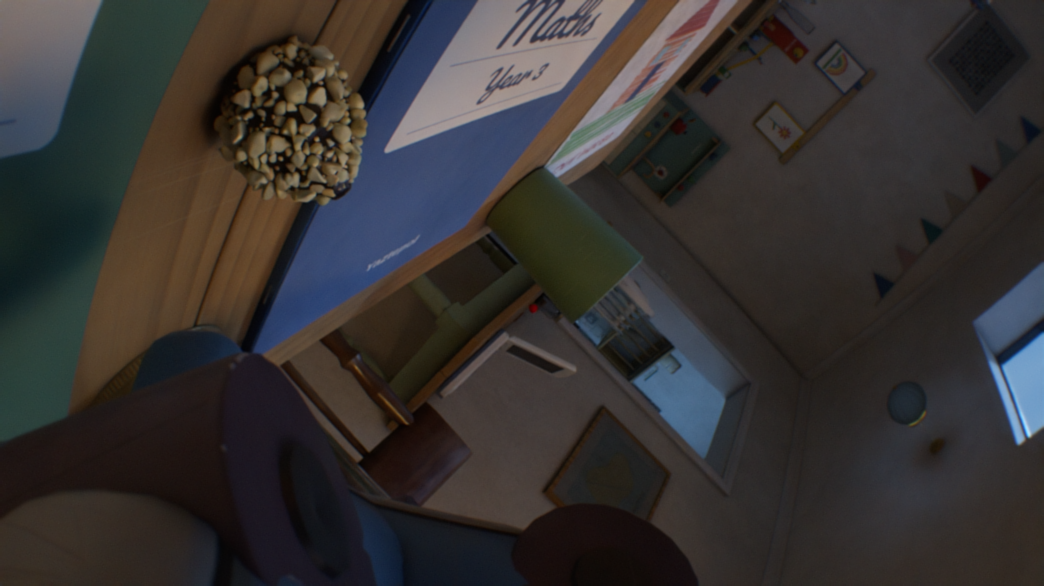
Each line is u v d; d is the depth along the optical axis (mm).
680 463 2801
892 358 3349
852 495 2638
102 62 75
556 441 2439
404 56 153
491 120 257
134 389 80
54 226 92
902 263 3592
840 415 3405
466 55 182
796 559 2597
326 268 246
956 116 3070
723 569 2495
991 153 3019
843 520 2534
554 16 208
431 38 156
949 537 1794
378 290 379
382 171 210
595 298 429
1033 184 2909
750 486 3015
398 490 685
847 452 3003
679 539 2468
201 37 97
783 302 4140
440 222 336
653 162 4183
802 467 3308
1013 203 3034
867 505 2461
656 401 4946
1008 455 1808
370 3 131
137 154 99
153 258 142
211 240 162
